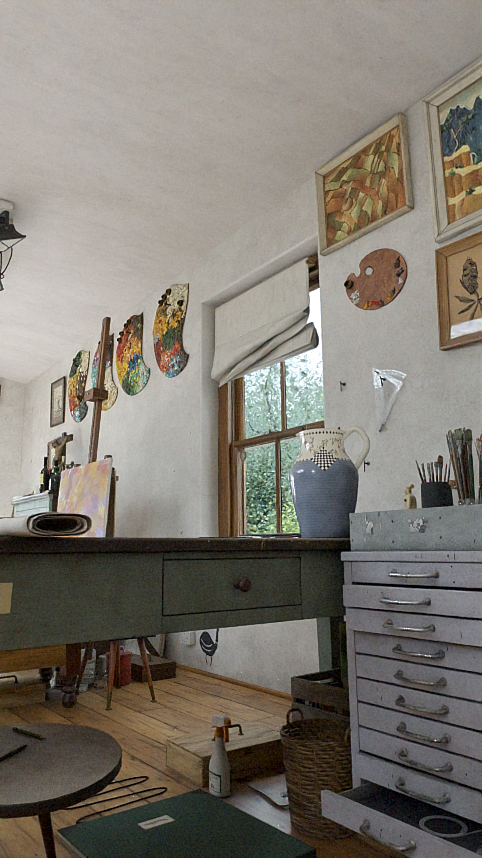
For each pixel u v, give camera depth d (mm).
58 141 3031
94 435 4154
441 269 2532
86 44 2453
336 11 2310
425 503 2250
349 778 1574
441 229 2560
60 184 3388
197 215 3686
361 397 2855
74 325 5368
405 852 1196
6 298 4897
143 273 4412
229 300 3943
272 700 2992
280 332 3450
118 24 2362
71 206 3605
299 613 1519
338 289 3056
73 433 5707
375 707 1455
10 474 6794
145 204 3580
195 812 1690
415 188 2728
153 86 2680
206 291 4065
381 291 2816
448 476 2289
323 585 1582
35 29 2380
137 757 2185
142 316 4778
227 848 1475
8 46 2458
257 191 3440
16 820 1684
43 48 2469
